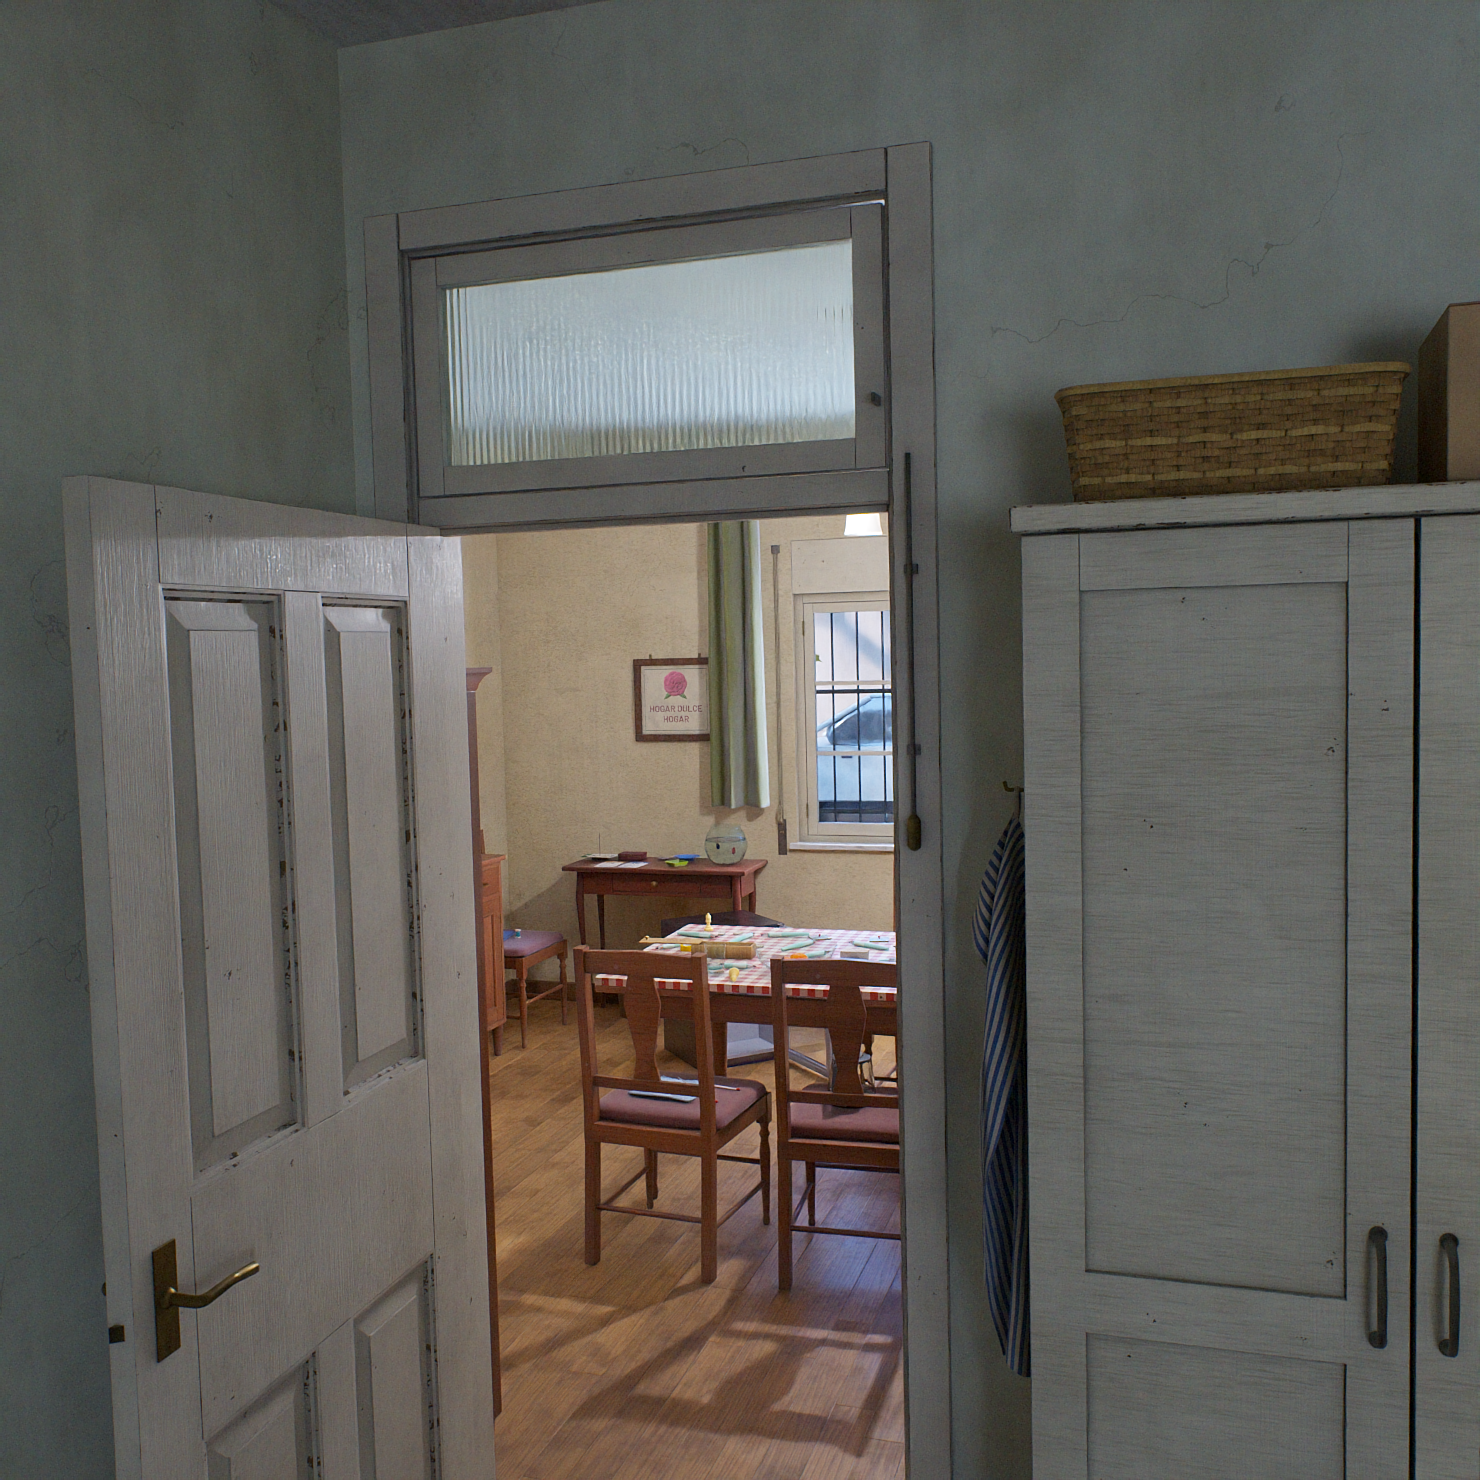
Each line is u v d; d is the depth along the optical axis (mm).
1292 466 1720
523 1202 4698
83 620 1685
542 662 7333
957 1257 2288
